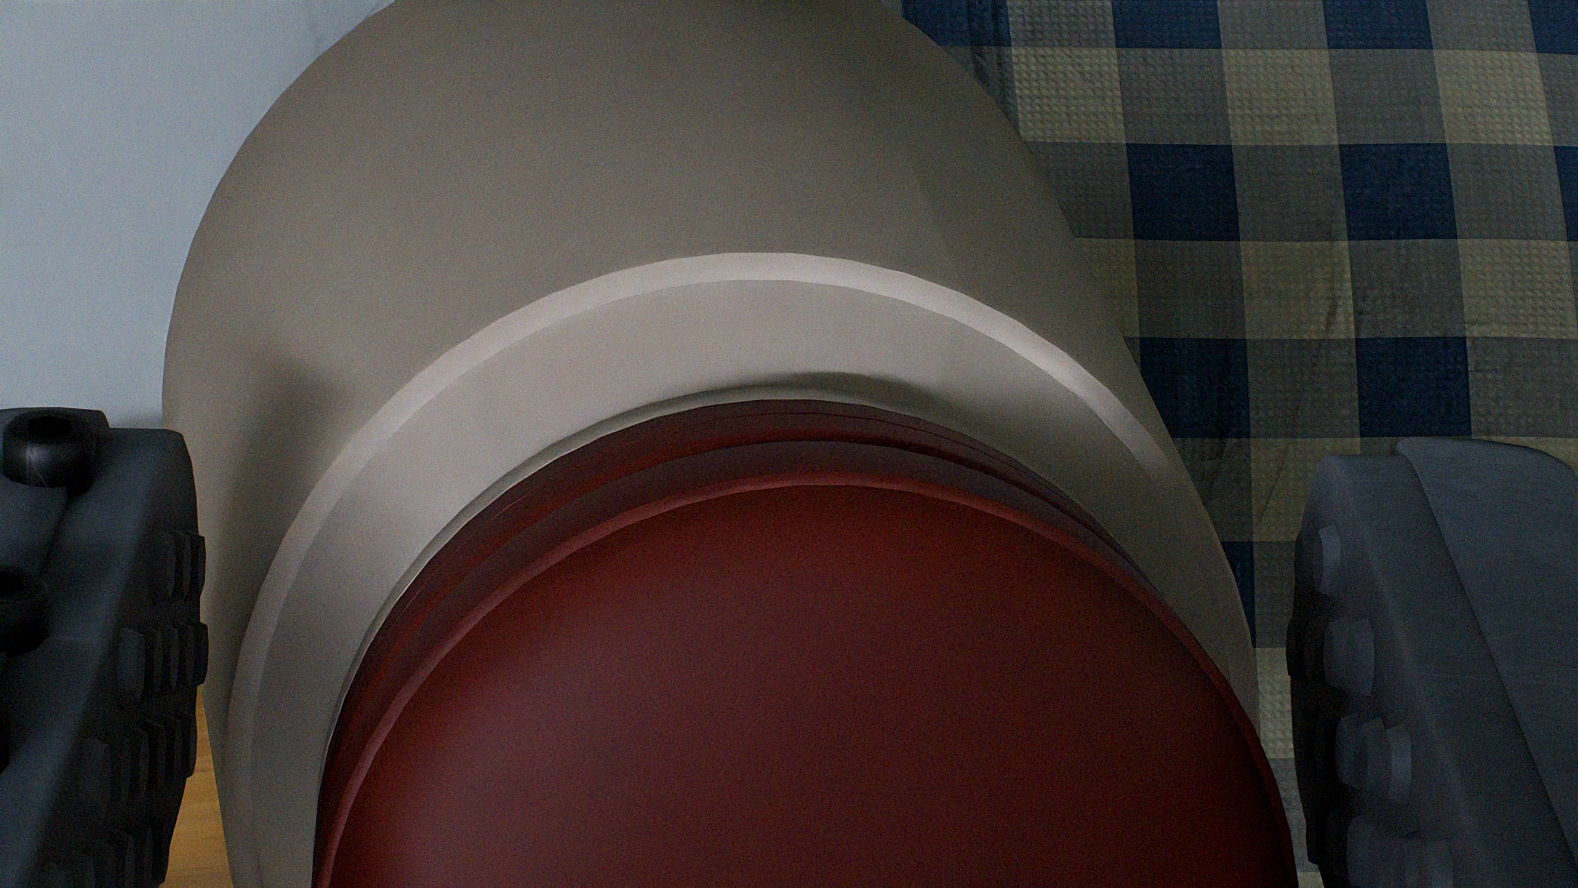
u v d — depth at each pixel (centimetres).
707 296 15.7
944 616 13.3
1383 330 36.5
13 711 12.8
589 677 13.2
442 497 15.5
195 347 21.2
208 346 20.5
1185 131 37.4
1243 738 13.8
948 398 15.7
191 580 15.3
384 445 15.7
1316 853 15.1
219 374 19.6
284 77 36.6
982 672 13.3
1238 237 36.9
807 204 16.7
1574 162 37.9
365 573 15.6
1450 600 14.1
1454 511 14.7
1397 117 37.9
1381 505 14.8
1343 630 14.8
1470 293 36.9
